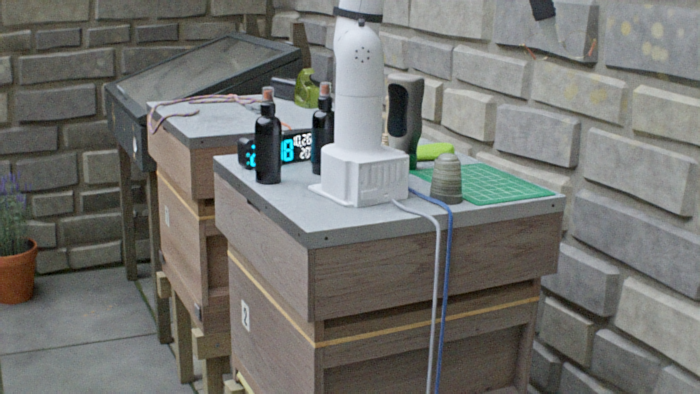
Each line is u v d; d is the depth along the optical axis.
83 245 3.198
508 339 1.468
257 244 1.391
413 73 2.306
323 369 1.268
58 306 2.852
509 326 1.427
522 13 1.781
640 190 1.501
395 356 1.357
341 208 1.281
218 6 3.185
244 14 3.034
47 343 2.557
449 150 1.616
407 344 1.330
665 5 1.408
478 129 1.991
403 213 1.262
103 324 2.730
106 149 3.143
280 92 2.266
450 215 1.267
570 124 1.684
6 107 2.901
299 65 2.533
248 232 1.432
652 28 1.435
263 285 1.449
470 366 1.443
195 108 2.120
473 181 1.450
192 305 2.011
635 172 1.509
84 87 3.025
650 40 1.444
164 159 2.045
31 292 2.899
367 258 1.225
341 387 1.323
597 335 1.645
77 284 3.065
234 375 1.711
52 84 2.976
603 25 1.573
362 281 1.232
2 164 2.951
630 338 1.585
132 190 3.221
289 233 1.234
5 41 2.835
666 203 1.439
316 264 1.187
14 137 2.944
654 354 1.521
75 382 2.321
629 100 1.531
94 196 3.149
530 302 1.435
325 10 2.788
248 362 1.598
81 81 3.026
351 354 1.284
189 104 2.179
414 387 1.396
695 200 1.394
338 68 1.292
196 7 3.144
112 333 2.666
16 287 2.817
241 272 1.569
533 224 1.361
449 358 1.414
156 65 2.998
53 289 3.002
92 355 2.500
